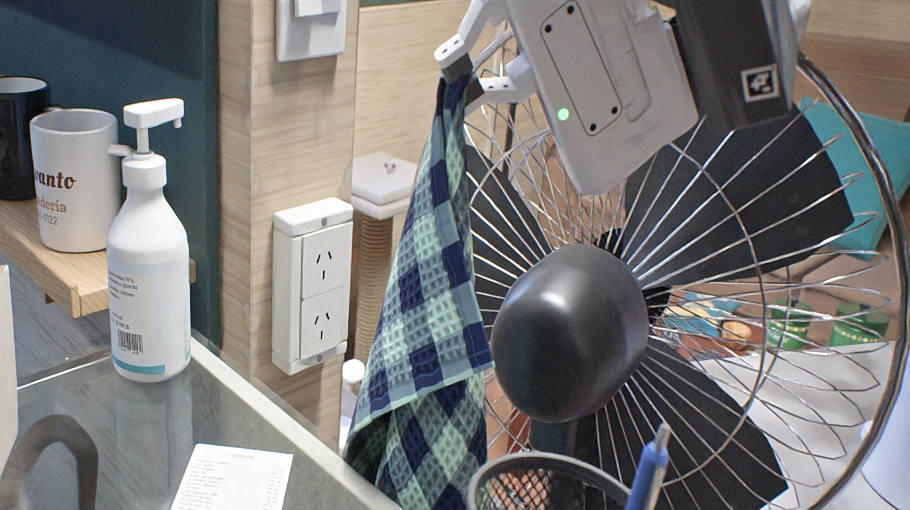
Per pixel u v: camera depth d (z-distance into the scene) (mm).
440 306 518
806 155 594
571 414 615
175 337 658
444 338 517
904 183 2416
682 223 664
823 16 2955
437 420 539
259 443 657
